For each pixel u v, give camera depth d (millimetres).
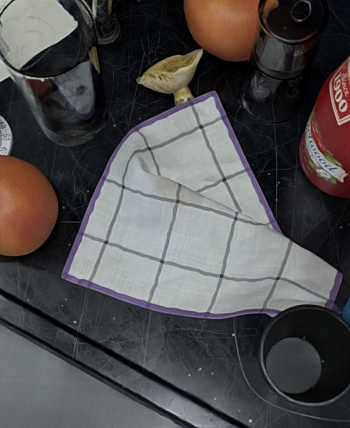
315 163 611
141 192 629
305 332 594
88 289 628
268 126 665
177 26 692
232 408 601
